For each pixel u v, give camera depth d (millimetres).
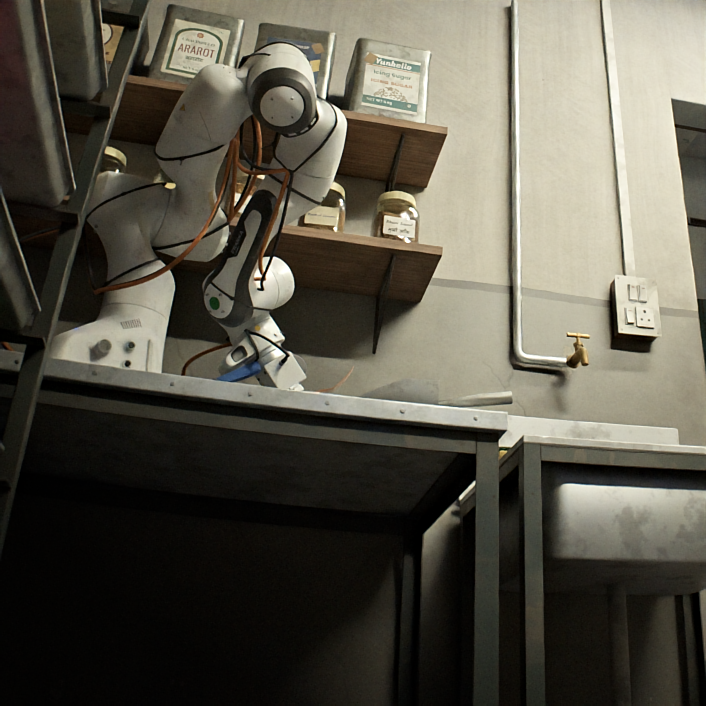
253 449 1439
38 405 1299
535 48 2711
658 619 1851
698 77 2837
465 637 1707
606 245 2376
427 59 2292
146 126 2101
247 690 1563
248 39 2435
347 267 1991
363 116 2097
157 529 1684
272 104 1402
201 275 2017
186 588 1637
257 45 2172
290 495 1676
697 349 2270
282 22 2501
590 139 2567
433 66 2561
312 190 1539
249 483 1613
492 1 2774
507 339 2144
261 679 1581
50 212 1159
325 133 1510
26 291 1028
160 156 1468
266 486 1626
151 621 1584
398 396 1399
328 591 1710
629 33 2863
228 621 1625
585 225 2394
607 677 1753
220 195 1409
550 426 2030
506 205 2362
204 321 1958
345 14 2581
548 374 2120
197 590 1641
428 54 2301
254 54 1501
